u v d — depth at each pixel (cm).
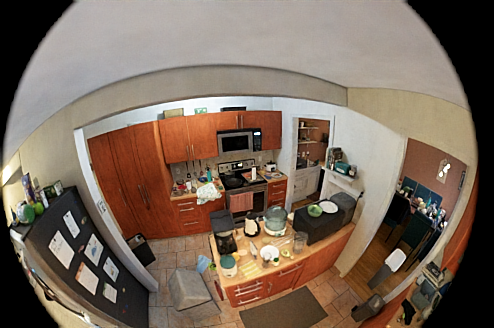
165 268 179.6
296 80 96.0
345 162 141.6
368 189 113.8
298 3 19.0
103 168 161.2
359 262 153.0
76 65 19.6
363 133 110.9
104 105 61.8
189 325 99.0
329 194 172.2
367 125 103.9
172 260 196.6
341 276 141.3
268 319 109.0
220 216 122.2
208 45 49.4
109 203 179.9
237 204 239.8
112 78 51.8
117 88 61.5
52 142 46.9
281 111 246.4
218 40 45.7
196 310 93.5
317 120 318.4
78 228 59.4
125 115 195.6
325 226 112.3
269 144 263.4
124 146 164.8
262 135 252.3
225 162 283.5
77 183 68.9
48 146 44.9
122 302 69.2
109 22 12.2
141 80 66.0
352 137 125.8
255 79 88.0
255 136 243.3
